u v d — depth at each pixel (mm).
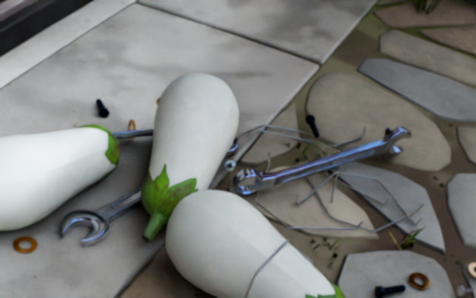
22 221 661
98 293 643
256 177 728
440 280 675
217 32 998
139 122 830
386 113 883
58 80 885
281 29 1020
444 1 1165
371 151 782
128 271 664
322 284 587
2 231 692
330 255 701
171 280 660
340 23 1052
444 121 890
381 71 961
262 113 859
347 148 828
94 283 651
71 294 641
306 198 753
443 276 679
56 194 670
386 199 760
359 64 977
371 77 949
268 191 758
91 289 646
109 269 665
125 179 756
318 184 772
